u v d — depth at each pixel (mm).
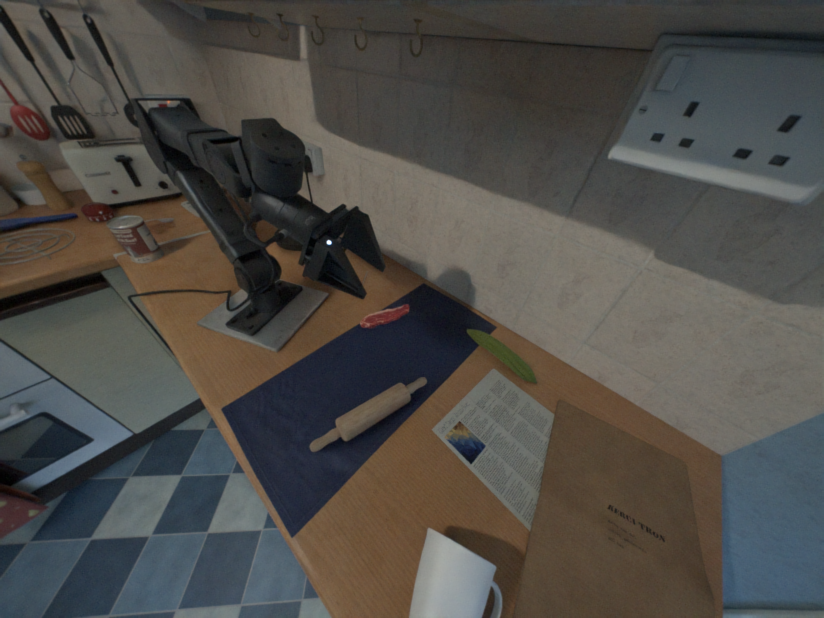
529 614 340
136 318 929
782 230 349
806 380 397
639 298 489
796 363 396
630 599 359
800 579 534
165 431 1282
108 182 939
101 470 1152
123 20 953
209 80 1182
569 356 637
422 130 622
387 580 353
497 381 596
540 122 467
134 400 1060
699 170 240
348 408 518
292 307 688
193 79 1146
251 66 946
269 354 591
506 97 483
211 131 428
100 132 1037
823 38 195
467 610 289
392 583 352
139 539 1013
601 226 477
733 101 213
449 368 609
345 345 628
